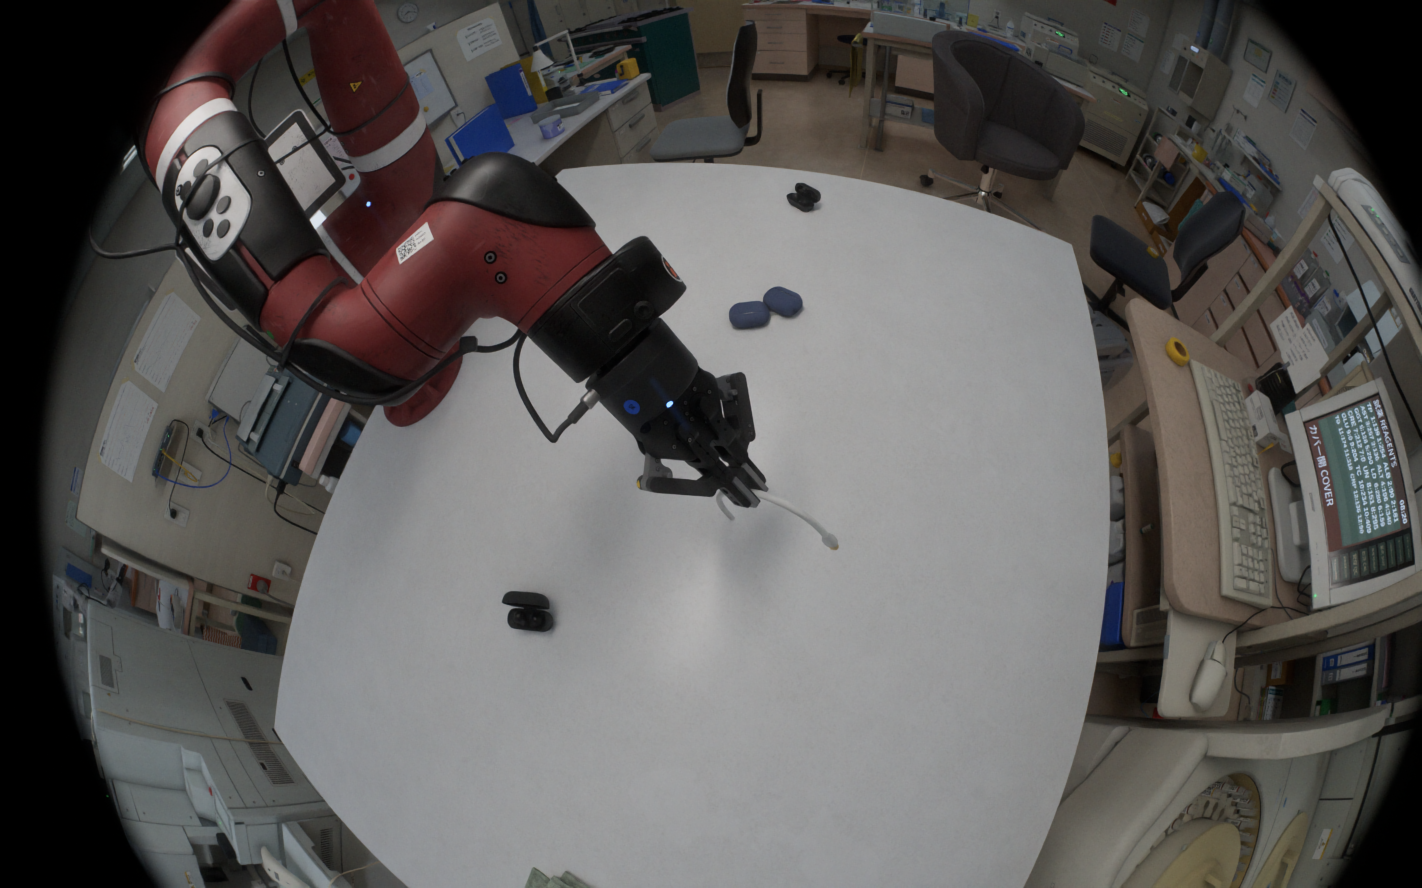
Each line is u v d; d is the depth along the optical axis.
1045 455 0.510
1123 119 1.727
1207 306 1.250
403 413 0.619
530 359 0.645
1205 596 0.374
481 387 0.637
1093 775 0.382
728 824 0.389
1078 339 0.577
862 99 2.580
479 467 0.580
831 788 0.397
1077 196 1.994
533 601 0.460
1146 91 1.559
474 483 0.571
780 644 0.461
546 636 0.483
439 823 0.388
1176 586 0.390
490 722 0.445
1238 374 0.494
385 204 0.332
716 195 0.770
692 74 2.585
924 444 0.531
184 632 0.544
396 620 0.502
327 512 0.588
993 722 0.401
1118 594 0.815
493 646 0.482
